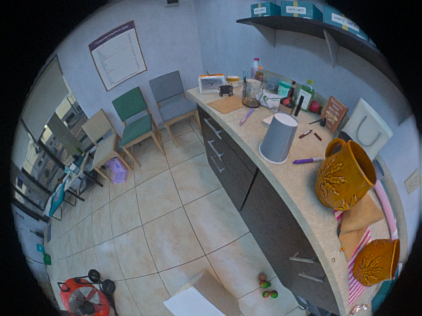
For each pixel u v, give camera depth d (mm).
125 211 1177
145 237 1028
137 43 571
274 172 279
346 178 135
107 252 898
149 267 867
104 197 1290
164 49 833
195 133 1724
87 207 1212
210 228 1061
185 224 1091
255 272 821
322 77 296
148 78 1083
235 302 600
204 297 429
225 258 914
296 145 321
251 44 494
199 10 389
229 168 714
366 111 127
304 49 253
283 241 432
